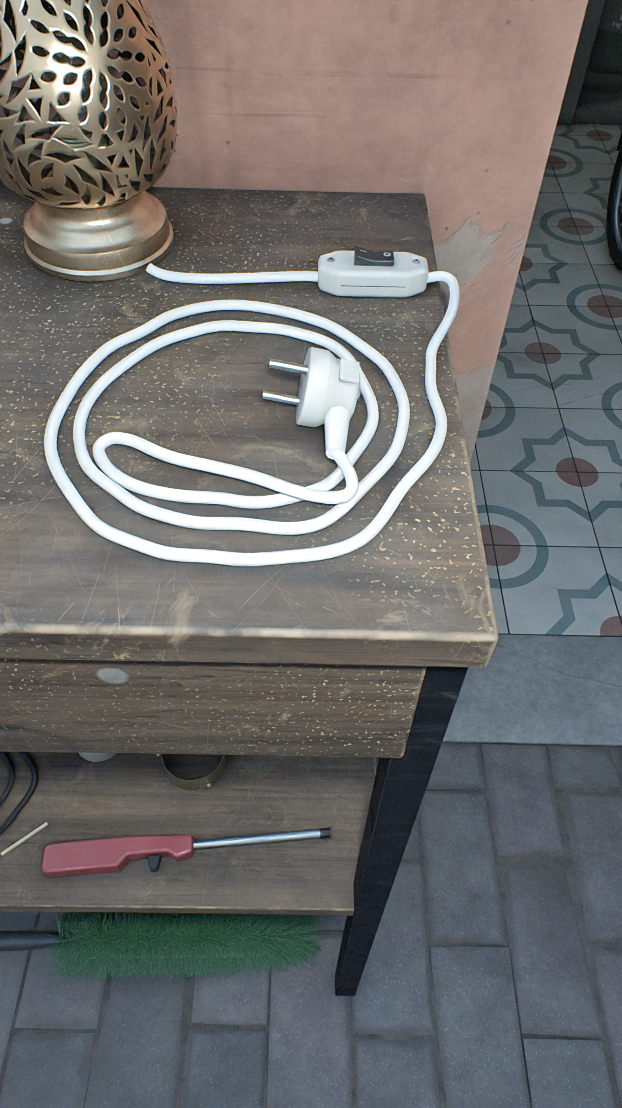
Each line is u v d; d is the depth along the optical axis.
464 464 0.345
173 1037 0.927
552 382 1.733
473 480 1.530
